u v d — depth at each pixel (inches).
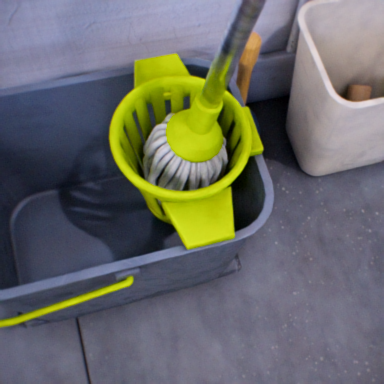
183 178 26.14
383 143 36.60
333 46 35.34
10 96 27.30
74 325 33.57
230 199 25.73
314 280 36.61
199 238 24.76
